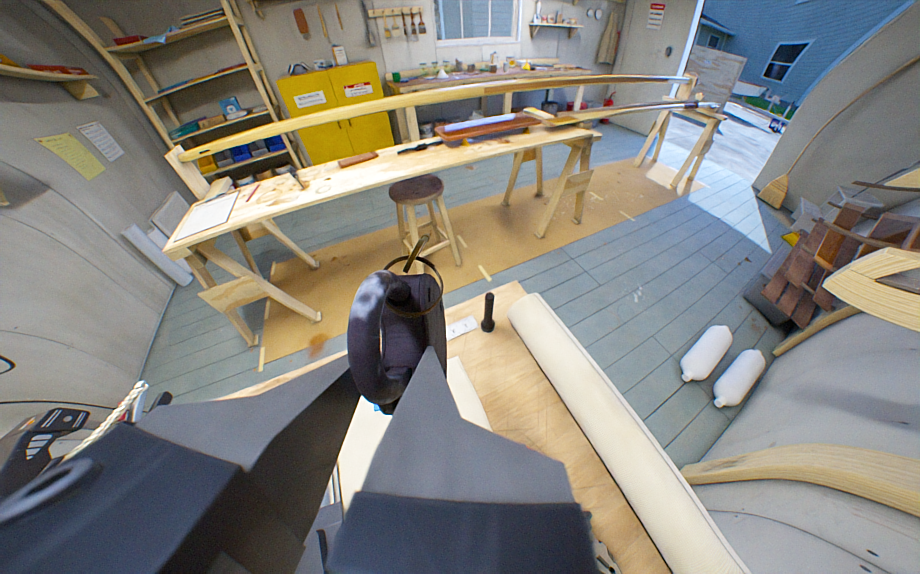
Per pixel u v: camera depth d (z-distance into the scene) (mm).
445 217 1409
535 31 2646
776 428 584
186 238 810
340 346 1333
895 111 1305
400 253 1838
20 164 880
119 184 1377
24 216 845
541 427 323
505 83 1365
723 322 1266
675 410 992
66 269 940
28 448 251
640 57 3020
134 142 1565
